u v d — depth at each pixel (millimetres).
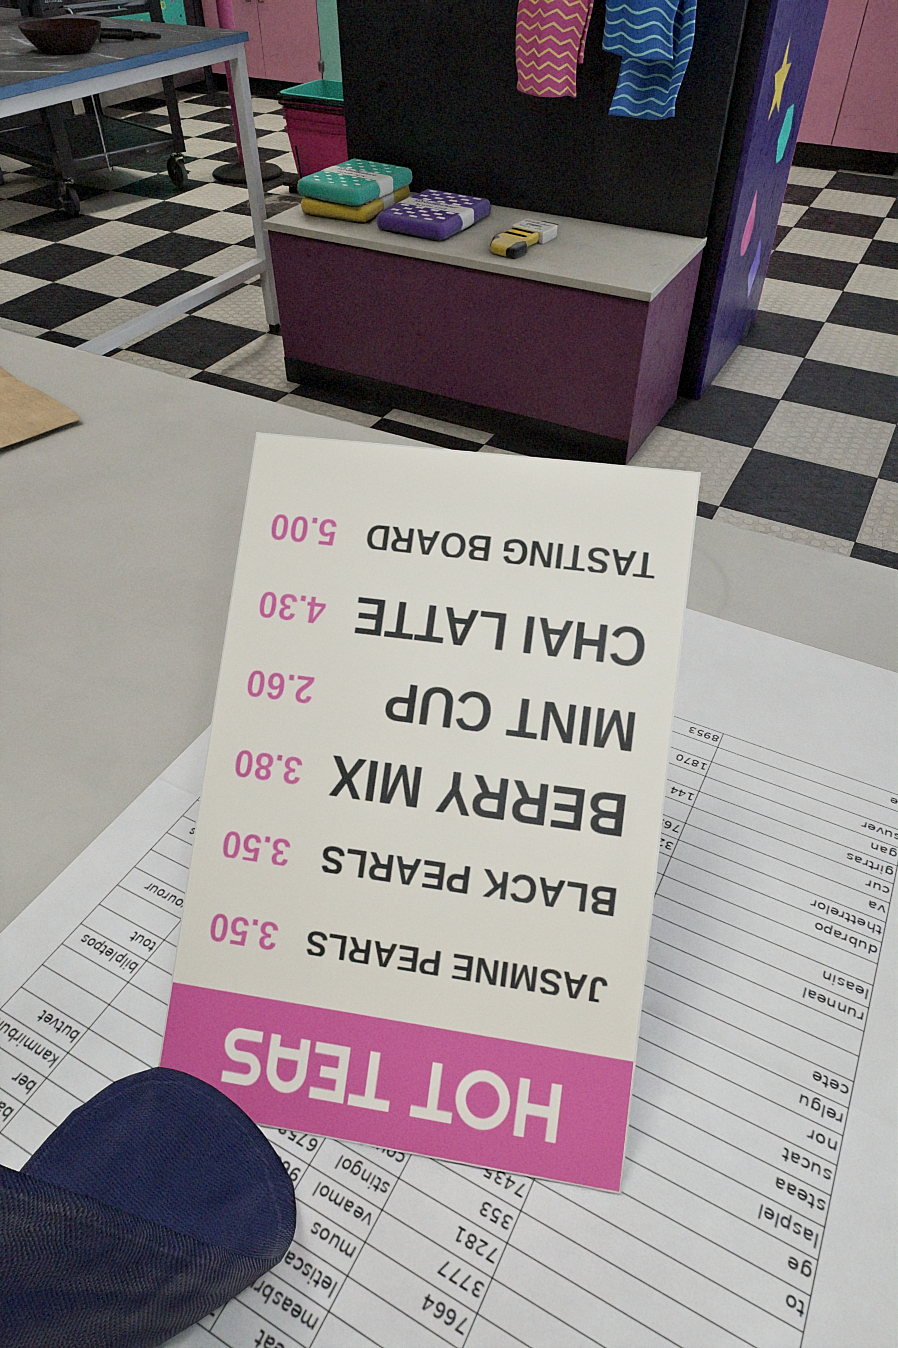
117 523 356
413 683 195
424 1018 187
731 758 265
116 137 3739
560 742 190
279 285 2325
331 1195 180
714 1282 169
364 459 201
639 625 190
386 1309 166
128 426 415
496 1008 186
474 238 2126
